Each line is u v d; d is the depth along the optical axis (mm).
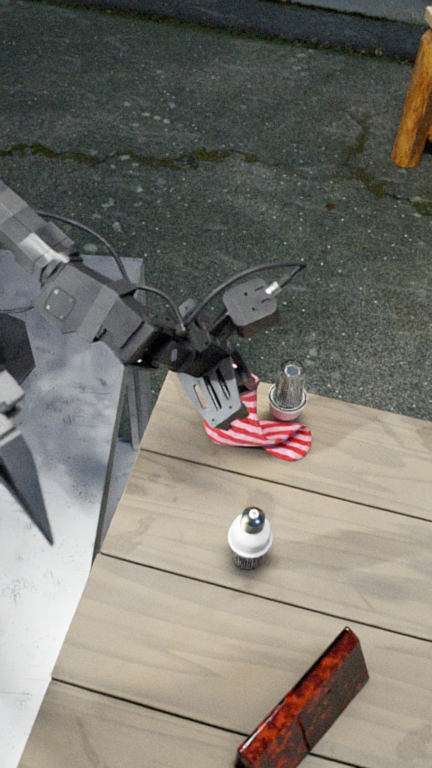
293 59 2938
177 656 820
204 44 2981
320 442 993
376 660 824
